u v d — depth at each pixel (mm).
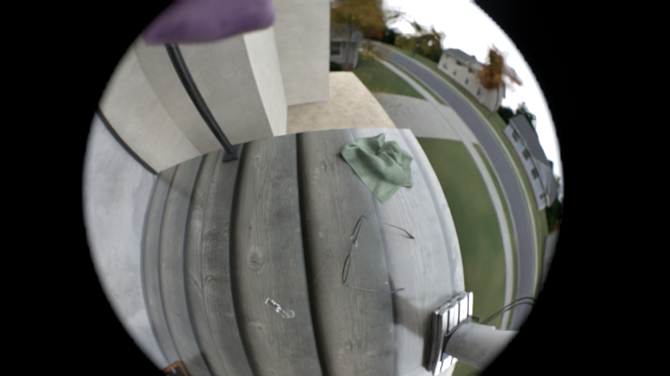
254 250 268
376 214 301
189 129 614
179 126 557
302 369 142
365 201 315
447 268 231
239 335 174
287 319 206
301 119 1510
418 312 195
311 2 514
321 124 1462
